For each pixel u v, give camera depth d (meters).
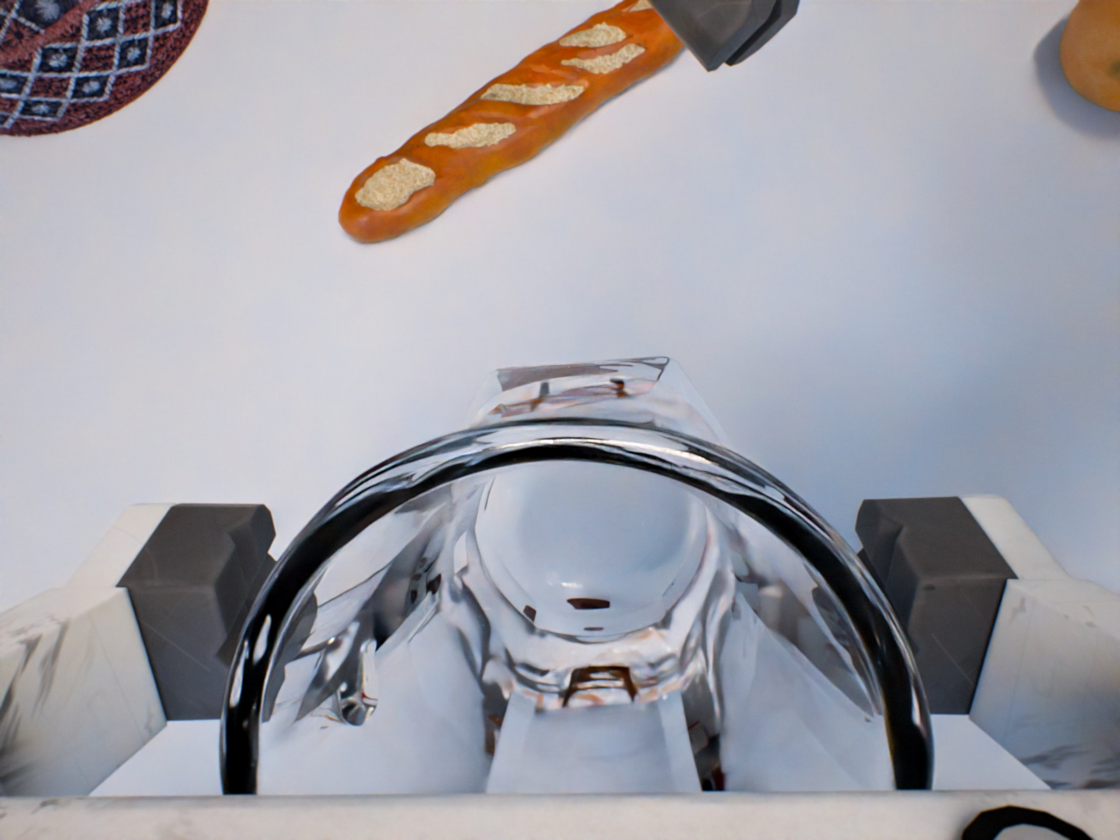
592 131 0.453
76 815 0.052
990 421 0.428
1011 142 0.441
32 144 0.469
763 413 0.434
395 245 0.453
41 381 0.456
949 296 0.435
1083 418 0.426
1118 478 0.423
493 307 0.447
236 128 0.463
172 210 0.461
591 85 0.430
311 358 0.449
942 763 0.414
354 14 0.466
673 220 0.446
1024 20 0.447
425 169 0.434
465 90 0.459
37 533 0.448
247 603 0.097
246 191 0.460
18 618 0.080
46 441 0.452
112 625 0.084
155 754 0.434
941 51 0.448
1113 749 0.078
